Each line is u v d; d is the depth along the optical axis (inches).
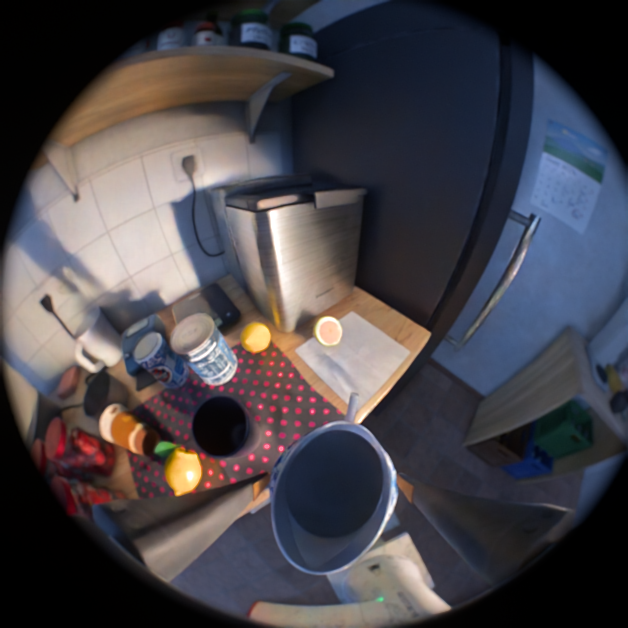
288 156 19.03
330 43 5.33
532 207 15.97
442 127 7.02
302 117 13.59
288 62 5.36
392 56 4.62
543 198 13.50
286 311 13.54
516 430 27.09
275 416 10.55
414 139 8.94
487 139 5.53
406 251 15.07
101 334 9.51
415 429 38.02
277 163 18.64
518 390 25.28
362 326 16.49
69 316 7.57
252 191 11.68
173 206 13.37
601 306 9.47
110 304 11.98
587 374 8.98
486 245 9.54
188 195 13.92
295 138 16.16
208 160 13.07
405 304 18.07
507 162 5.51
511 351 29.58
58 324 6.31
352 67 6.84
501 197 7.10
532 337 24.38
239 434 9.21
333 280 15.59
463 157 7.46
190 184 13.37
